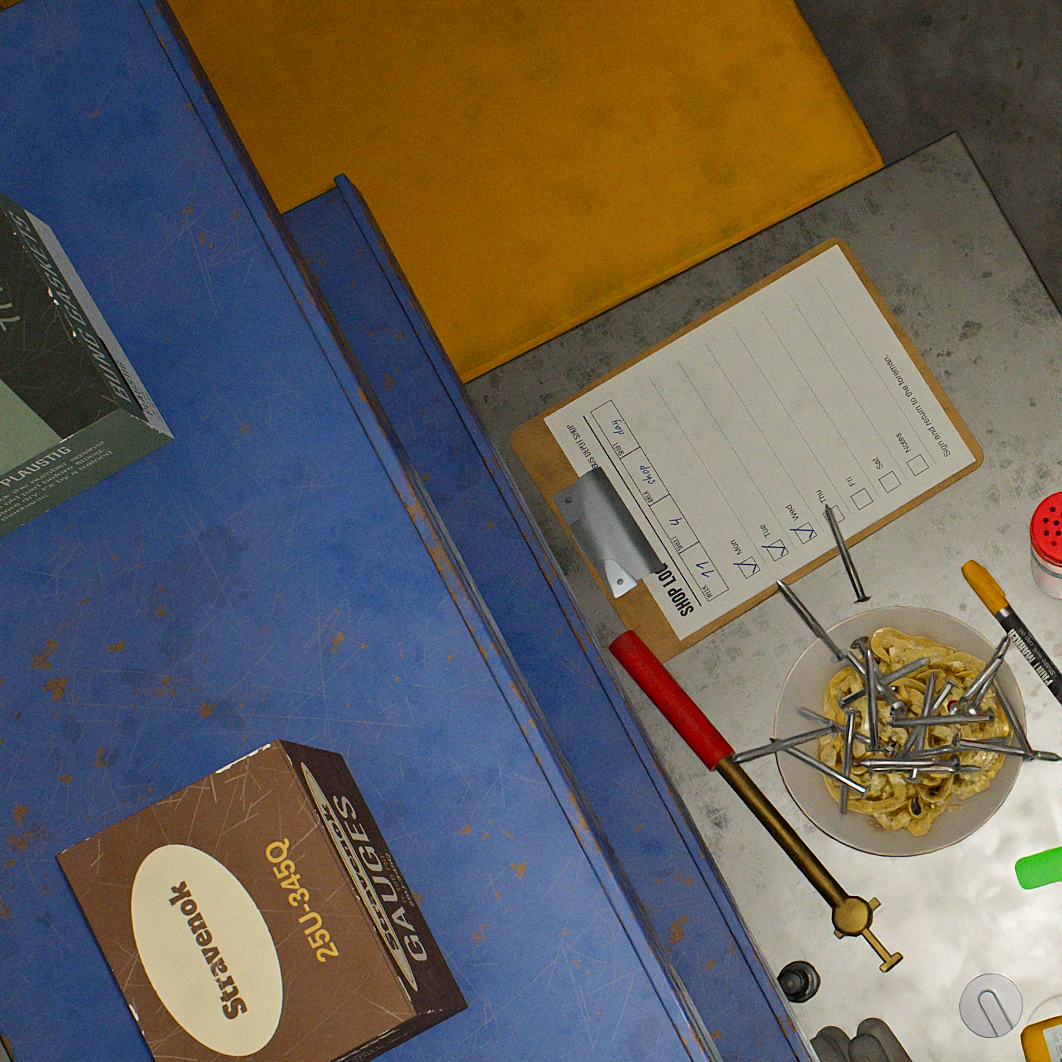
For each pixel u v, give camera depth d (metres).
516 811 0.979
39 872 0.975
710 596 1.738
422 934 0.955
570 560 1.747
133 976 0.889
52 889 0.974
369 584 0.994
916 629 1.700
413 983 0.904
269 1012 0.887
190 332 1.012
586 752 1.303
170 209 1.020
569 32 1.959
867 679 1.639
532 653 1.312
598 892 0.973
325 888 0.895
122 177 1.023
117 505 1.000
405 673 0.988
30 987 0.968
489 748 0.983
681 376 1.765
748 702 1.729
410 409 1.334
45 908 0.973
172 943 0.891
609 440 1.757
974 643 1.689
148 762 0.982
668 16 1.962
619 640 1.710
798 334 1.770
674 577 1.740
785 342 1.769
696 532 1.746
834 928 1.703
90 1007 0.966
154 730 0.984
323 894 0.894
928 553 1.747
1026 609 1.740
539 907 0.973
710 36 1.959
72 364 0.948
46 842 0.977
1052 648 1.736
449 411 1.334
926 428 1.758
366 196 1.937
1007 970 1.698
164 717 0.985
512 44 1.958
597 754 1.303
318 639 0.990
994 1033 1.678
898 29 2.760
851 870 1.710
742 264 1.783
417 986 0.908
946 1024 1.692
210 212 1.020
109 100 1.028
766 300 1.774
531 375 1.769
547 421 1.759
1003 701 1.669
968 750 1.665
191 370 1.009
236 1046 0.885
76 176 1.023
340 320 1.343
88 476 0.989
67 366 0.948
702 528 1.746
